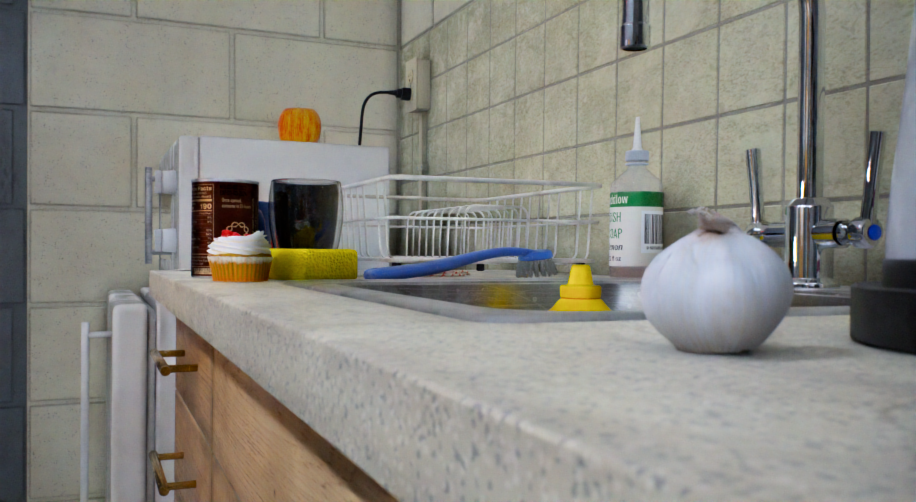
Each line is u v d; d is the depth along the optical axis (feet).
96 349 6.125
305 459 1.741
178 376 4.275
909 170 1.068
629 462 0.481
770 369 0.868
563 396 0.692
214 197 3.273
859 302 1.098
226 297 2.045
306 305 1.773
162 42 6.273
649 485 0.454
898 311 1.002
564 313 1.425
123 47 6.175
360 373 0.945
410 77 6.345
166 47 6.283
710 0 3.461
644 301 1.017
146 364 4.545
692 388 0.742
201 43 6.374
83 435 4.539
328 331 1.219
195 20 6.357
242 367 1.688
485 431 0.642
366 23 6.843
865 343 1.126
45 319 6.001
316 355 1.133
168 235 4.778
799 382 0.784
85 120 6.085
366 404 0.924
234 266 2.931
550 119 4.650
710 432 0.563
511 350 1.003
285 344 1.316
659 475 0.454
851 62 2.820
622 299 3.179
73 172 6.059
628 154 3.529
